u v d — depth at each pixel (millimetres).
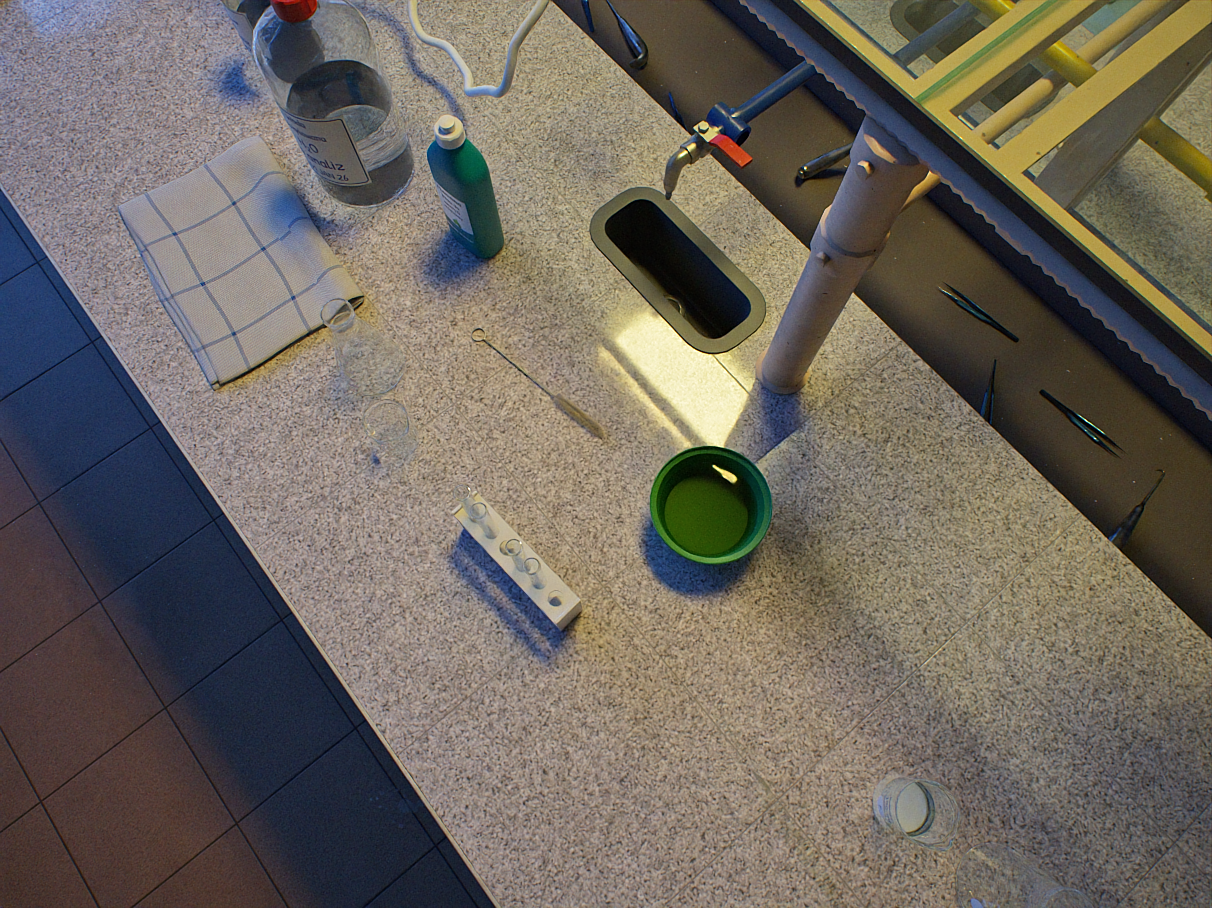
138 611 1797
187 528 1856
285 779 1687
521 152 1120
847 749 875
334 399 1006
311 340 1031
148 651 1770
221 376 1009
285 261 1060
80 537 1850
